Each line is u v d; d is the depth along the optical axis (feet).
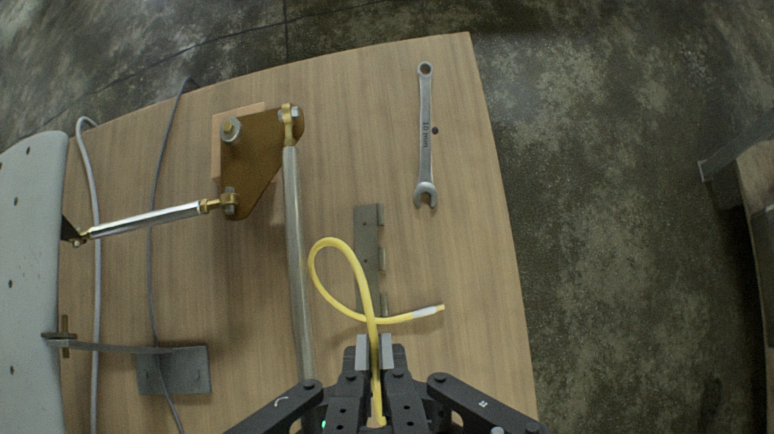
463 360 1.153
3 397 0.652
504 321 1.171
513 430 0.422
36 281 0.738
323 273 1.233
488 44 4.365
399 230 1.250
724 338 3.434
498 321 1.172
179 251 1.274
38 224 0.770
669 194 3.860
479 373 1.142
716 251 3.668
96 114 4.531
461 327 1.175
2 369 0.670
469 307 1.187
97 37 4.873
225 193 1.074
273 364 1.178
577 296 3.698
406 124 1.327
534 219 3.895
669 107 4.097
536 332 3.651
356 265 0.728
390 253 1.236
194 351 1.177
